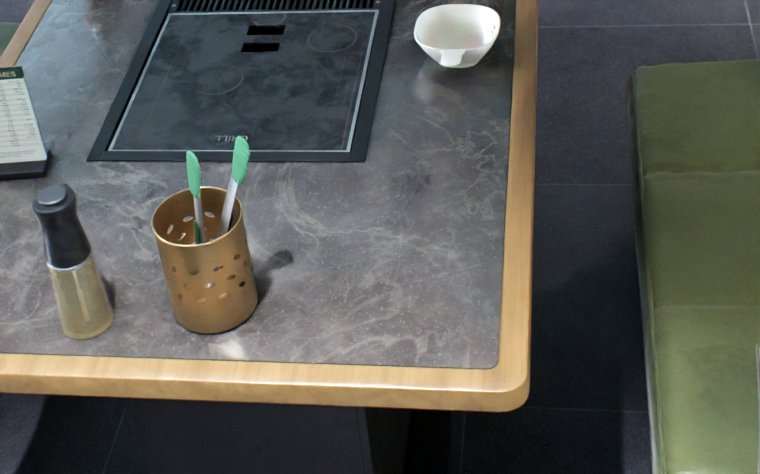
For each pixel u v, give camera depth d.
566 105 3.044
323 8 2.125
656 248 2.020
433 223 1.639
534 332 2.480
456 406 1.429
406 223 1.645
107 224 1.708
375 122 1.823
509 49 1.932
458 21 1.956
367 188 1.709
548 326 2.488
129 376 1.486
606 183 2.805
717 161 2.173
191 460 1.953
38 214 1.456
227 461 1.942
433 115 1.822
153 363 1.497
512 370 1.429
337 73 1.934
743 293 1.920
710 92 2.317
